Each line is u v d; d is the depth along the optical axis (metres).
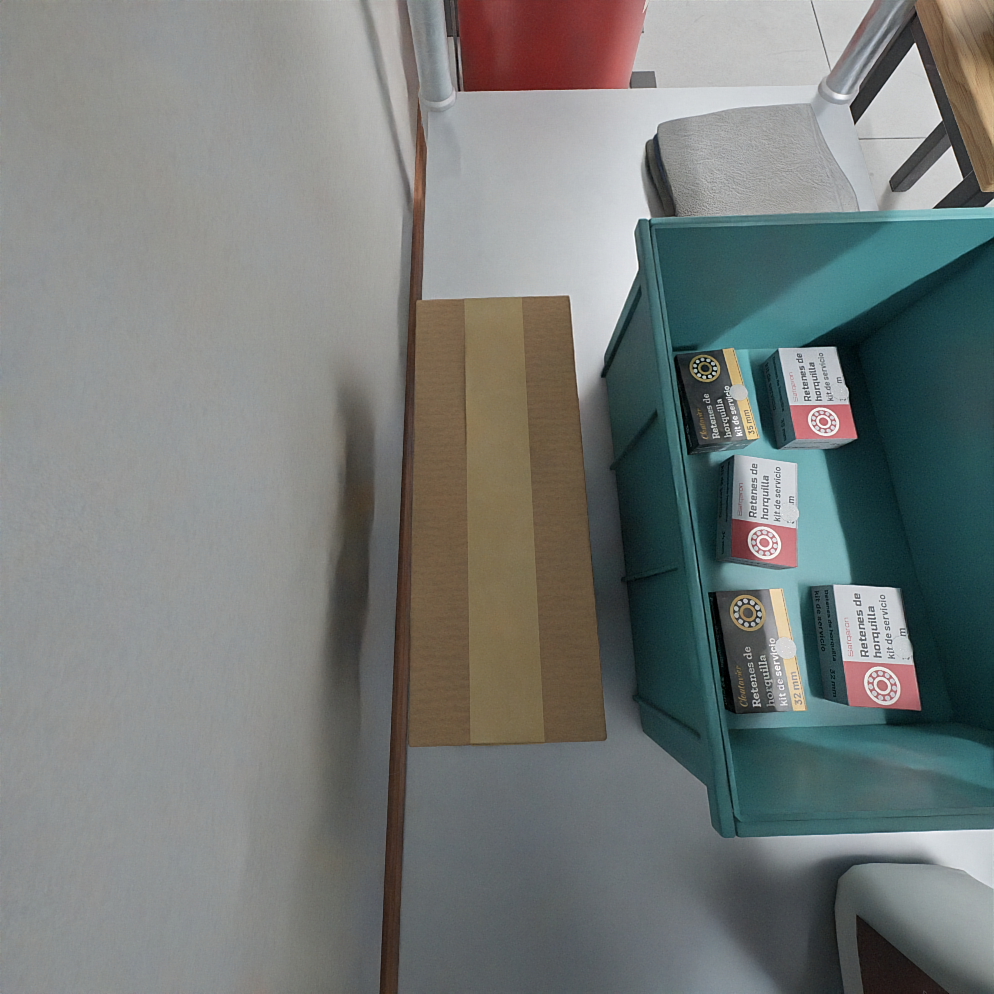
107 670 0.154
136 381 0.169
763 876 0.371
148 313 0.175
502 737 0.290
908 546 0.436
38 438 0.132
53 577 0.136
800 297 0.411
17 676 0.126
